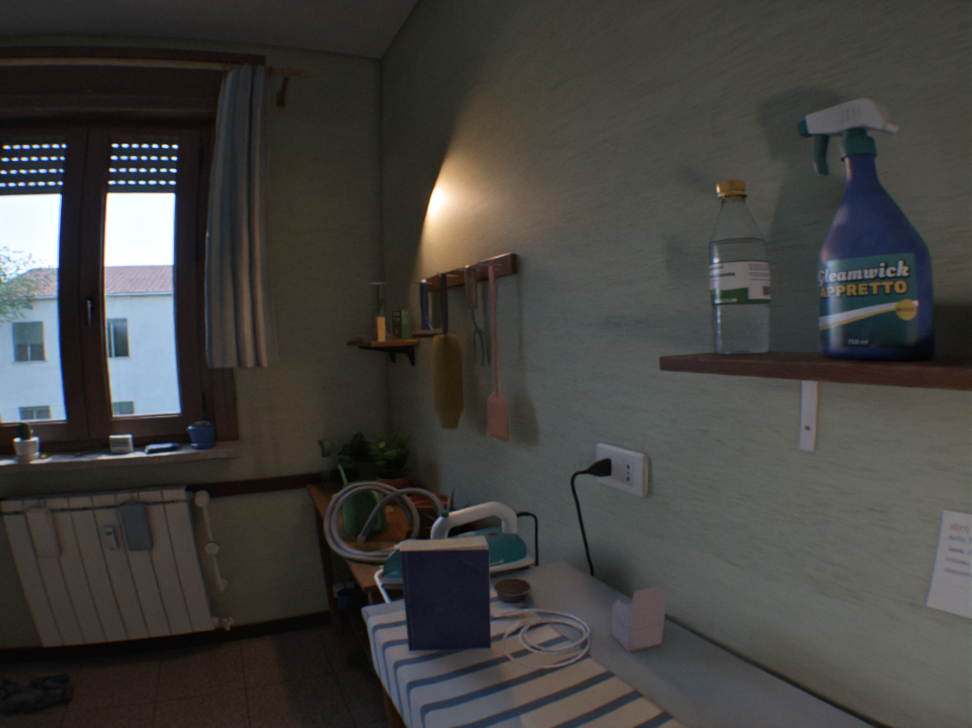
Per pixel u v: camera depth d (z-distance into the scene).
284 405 1.818
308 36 1.700
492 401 1.114
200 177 1.655
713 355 0.515
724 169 0.591
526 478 1.081
